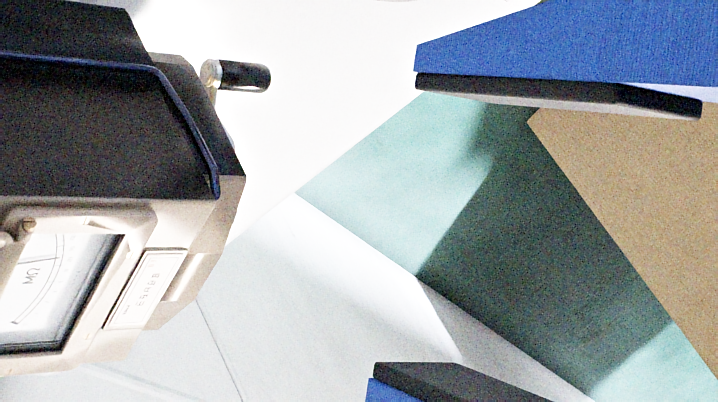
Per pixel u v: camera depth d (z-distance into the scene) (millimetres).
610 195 1770
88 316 468
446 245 2089
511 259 2248
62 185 420
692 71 96
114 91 477
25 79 454
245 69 529
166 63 507
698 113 111
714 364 1617
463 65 123
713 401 3617
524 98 116
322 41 596
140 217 435
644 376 3133
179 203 448
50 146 432
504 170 1983
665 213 1706
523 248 2236
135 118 471
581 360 2828
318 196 1789
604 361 2906
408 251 2043
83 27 492
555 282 2419
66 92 460
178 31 544
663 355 3075
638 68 102
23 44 463
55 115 447
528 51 114
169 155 464
